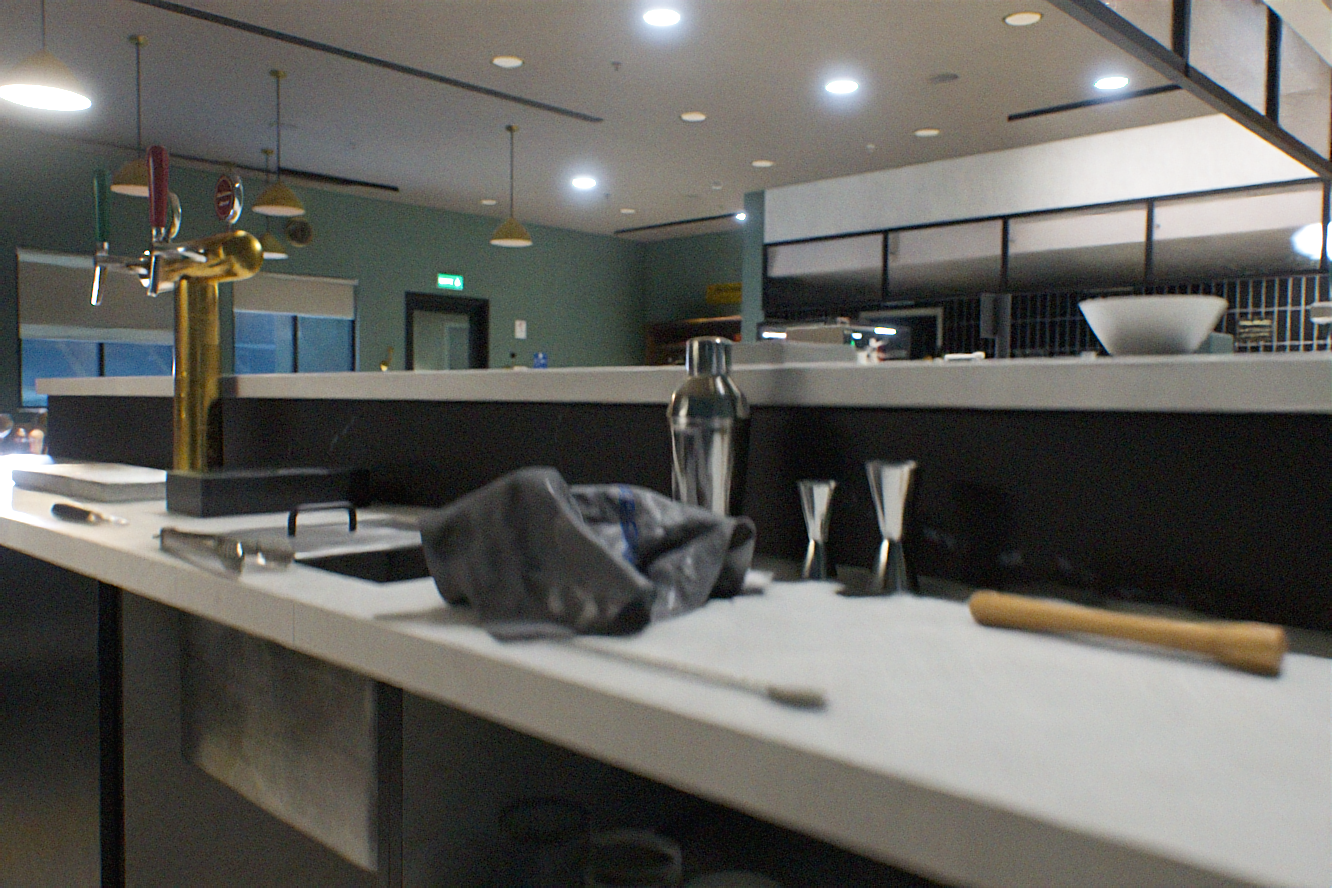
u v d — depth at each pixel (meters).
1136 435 0.849
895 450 1.003
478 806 0.887
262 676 1.077
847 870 0.956
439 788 0.858
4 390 9.180
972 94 7.504
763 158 9.548
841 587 0.930
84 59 6.941
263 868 1.385
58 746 1.359
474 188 11.058
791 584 0.943
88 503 1.575
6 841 1.532
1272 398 0.759
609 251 14.243
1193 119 8.085
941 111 7.949
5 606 1.510
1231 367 0.777
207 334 1.882
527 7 5.924
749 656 0.676
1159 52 2.872
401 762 0.833
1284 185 7.662
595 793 0.984
